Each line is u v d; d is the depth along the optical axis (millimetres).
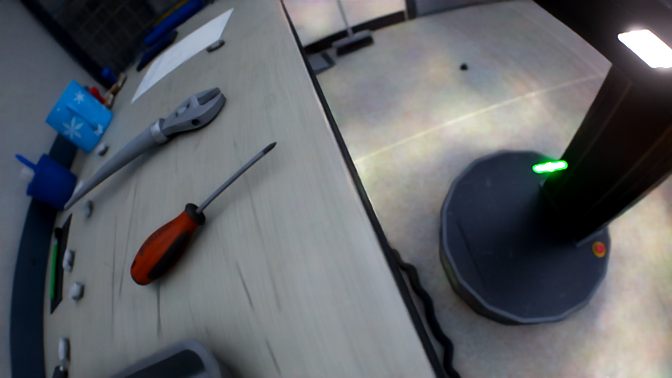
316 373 120
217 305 143
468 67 1368
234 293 143
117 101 351
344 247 140
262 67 222
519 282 711
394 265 133
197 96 214
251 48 247
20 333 142
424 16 1654
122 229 192
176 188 187
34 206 225
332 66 1579
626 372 715
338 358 121
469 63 1379
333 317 129
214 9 388
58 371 139
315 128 174
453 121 1244
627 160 406
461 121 1236
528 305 684
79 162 314
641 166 373
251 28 275
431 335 942
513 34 1437
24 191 210
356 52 1596
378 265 133
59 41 253
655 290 785
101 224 208
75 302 182
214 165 184
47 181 218
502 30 1467
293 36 236
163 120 205
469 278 744
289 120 183
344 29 1589
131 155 200
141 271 138
